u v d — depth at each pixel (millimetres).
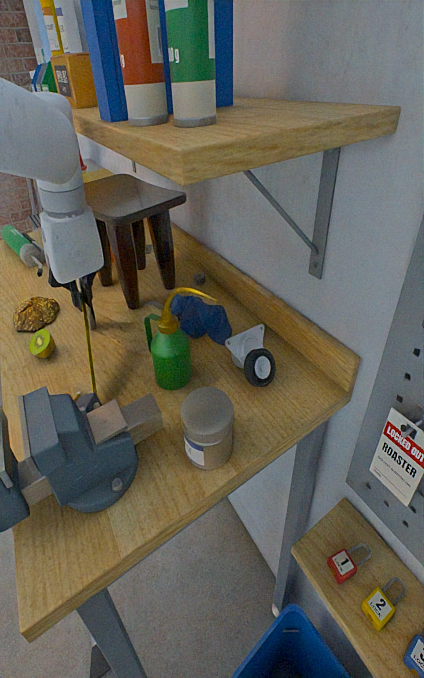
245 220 752
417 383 466
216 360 675
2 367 696
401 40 382
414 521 541
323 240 559
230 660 1058
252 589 1197
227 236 839
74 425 409
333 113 382
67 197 525
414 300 435
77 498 453
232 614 1146
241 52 613
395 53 392
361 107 409
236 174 732
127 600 1193
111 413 476
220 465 494
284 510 998
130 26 344
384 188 449
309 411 564
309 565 620
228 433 475
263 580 1216
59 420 408
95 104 662
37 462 372
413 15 366
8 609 1193
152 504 459
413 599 573
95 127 468
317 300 622
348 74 448
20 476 425
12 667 1075
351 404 621
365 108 400
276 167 618
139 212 678
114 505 461
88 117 509
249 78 613
